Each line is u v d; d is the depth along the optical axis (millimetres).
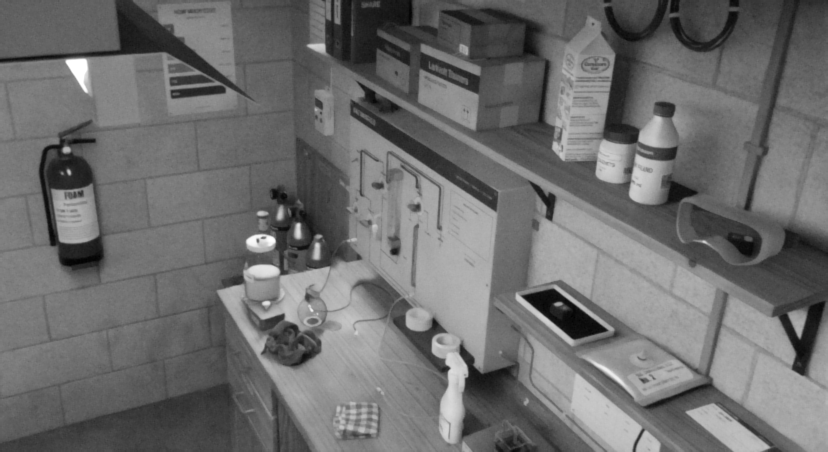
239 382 2563
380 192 2365
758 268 1182
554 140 1614
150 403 3420
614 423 1764
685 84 1434
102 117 521
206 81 2995
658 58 1479
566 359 1562
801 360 1313
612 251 1676
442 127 1769
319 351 2266
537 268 1921
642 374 1465
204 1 2883
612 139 1441
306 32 2951
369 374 2185
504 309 1727
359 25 2170
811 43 1212
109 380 3285
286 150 3265
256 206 3298
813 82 1219
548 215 1837
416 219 2191
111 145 2921
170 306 3287
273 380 2146
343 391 2113
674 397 1455
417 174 2142
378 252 2451
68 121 2819
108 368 3262
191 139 3056
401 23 2224
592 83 1506
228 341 2603
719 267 1180
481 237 1910
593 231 1718
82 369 3209
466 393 2127
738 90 1339
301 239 2987
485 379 2187
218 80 543
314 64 2936
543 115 1802
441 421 1954
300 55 3042
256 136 3178
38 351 3092
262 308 2391
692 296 1504
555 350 1589
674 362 1505
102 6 486
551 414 1952
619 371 1472
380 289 2610
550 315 1680
